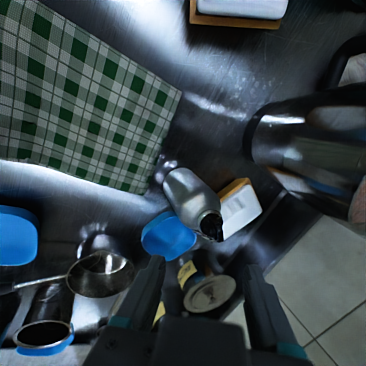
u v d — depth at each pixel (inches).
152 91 10.65
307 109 9.11
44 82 9.07
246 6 8.86
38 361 20.03
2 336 13.54
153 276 5.58
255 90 12.49
